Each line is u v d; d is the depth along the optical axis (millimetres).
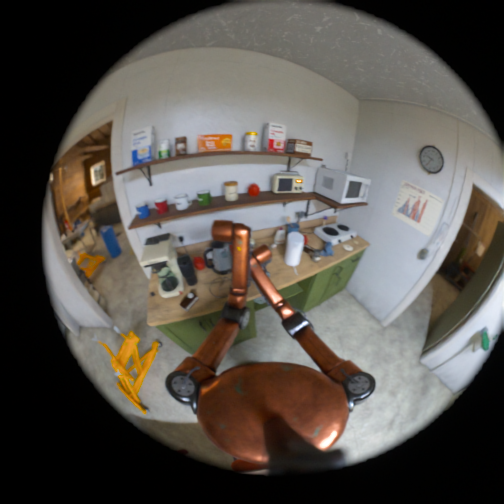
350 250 1391
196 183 898
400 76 346
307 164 1297
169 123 571
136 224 583
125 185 579
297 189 1177
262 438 84
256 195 1070
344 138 1340
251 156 1008
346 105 1104
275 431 63
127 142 447
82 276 648
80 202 1642
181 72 367
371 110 1072
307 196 1204
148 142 475
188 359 269
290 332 510
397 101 742
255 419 133
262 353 1227
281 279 1022
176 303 713
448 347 529
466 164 410
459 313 671
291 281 1015
